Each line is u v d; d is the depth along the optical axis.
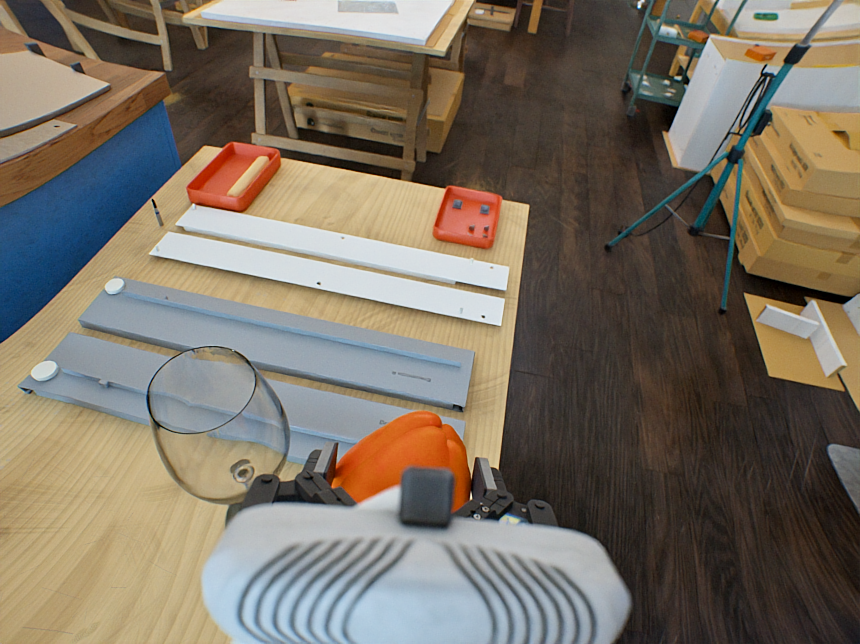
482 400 0.583
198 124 2.468
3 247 0.606
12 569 0.419
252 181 0.802
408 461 0.259
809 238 1.840
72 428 0.504
